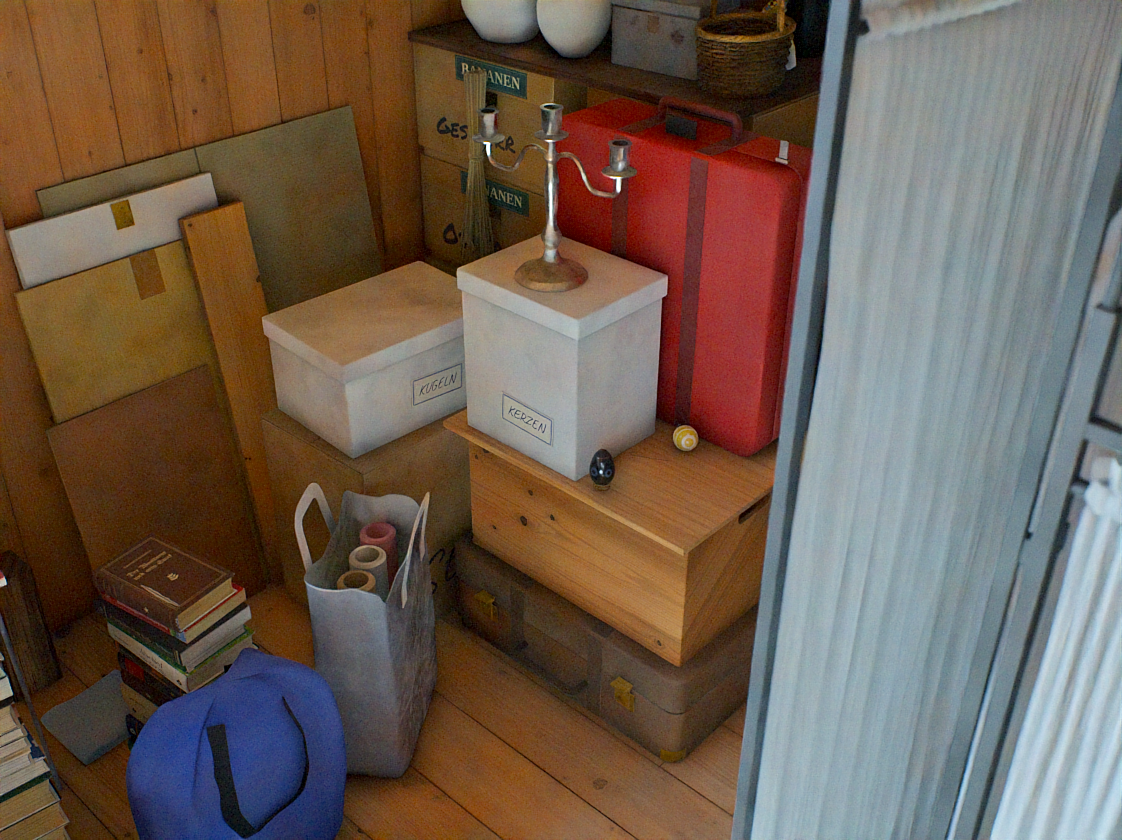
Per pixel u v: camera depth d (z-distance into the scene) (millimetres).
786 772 979
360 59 2377
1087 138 872
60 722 2113
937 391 871
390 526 1991
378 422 2090
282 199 2322
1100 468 600
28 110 1927
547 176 1825
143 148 2099
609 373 1912
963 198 793
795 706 940
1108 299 563
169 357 2185
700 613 1969
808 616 890
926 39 683
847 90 643
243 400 2296
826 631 900
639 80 2121
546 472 1976
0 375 2056
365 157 2477
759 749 905
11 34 1865
